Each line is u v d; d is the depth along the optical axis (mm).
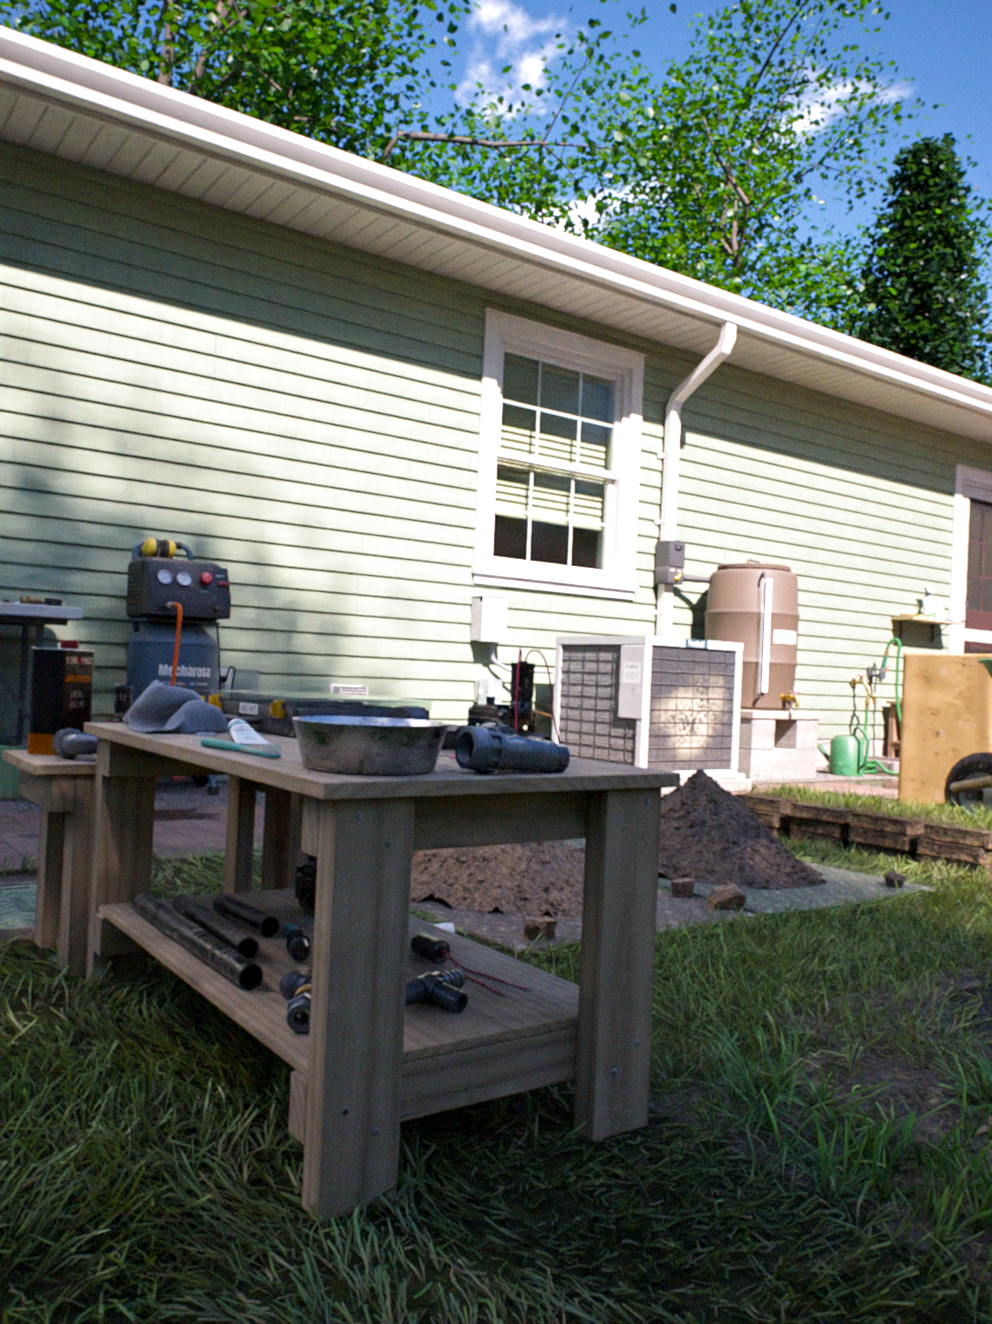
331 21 13862
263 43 15317
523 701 1353
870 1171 1102
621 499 6098
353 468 5061
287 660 4885
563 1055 1223
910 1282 945
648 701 4953
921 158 19767
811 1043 1572
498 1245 963
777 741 6219
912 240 19794
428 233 4849
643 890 1241
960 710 4444
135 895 1720
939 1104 1357
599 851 1212
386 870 1035
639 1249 980
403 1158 1142
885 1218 1031
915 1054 1535
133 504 4462
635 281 5440
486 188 16854
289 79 14786
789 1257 977
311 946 1492
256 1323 845
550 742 1175
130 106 3927
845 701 7365
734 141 21095
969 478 8207
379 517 5162
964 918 2503
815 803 3535
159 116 3991
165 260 4518
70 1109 1201
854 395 7200
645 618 6212
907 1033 1629
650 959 1250
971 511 8274
